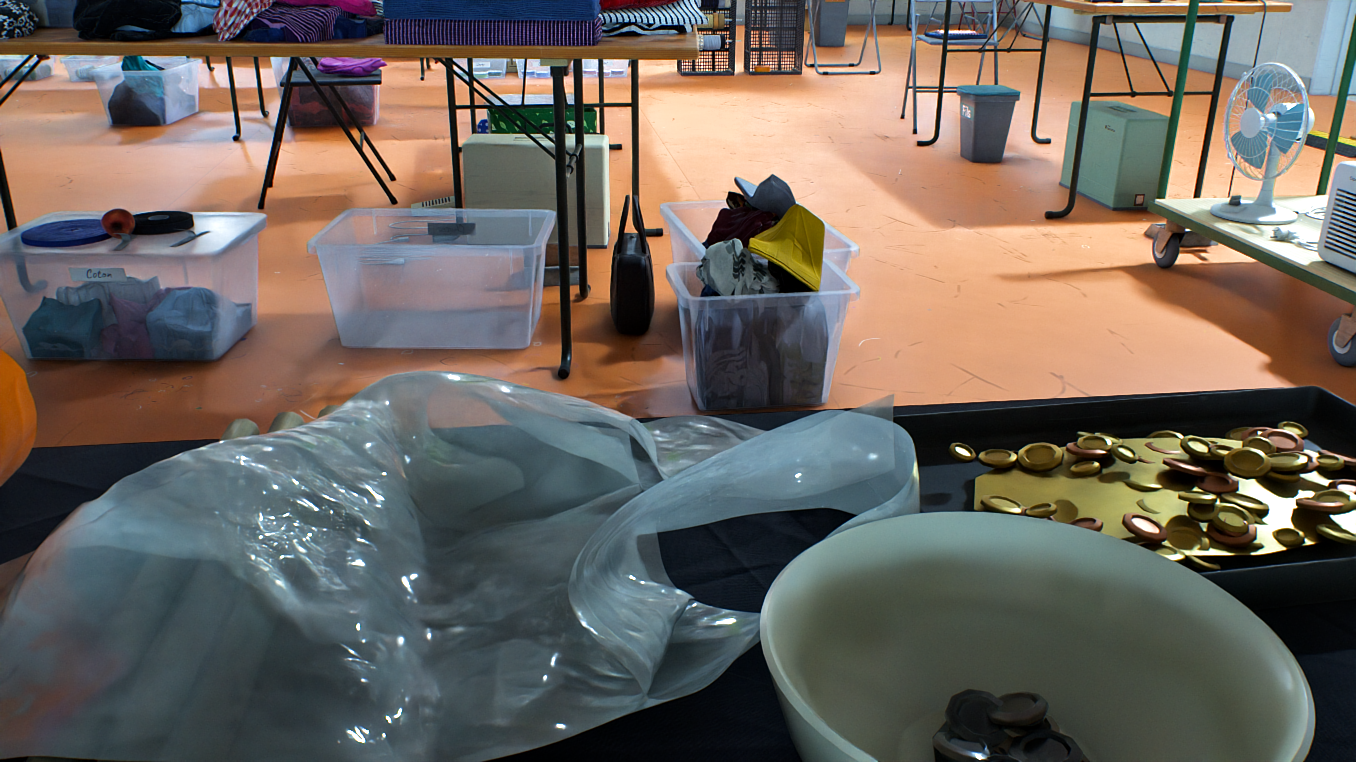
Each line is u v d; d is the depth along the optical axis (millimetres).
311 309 3140
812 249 2469
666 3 2633
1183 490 501
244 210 4190
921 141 5460
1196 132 5886
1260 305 3230
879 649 381
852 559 380
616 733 369
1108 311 3171
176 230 2792
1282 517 483
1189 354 2860
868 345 2905
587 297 3256
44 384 2626
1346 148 5349
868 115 6326
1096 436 535
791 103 6720
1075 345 2915
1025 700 349
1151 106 6707
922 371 2740
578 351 2850
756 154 5255
